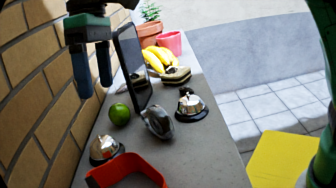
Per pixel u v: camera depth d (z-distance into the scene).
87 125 0.584
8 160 0.259
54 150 0.404
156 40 1.011
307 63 1.880
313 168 0.305
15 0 0.328
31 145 0.334
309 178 0.300
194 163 0.411
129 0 0.256
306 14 1.674
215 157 0.412
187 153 0.440
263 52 1.830
